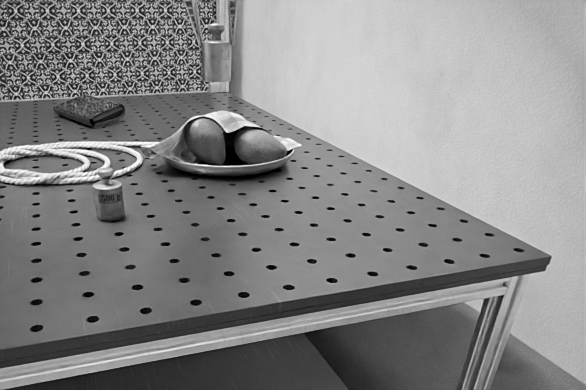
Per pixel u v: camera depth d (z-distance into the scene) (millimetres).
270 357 1254
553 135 697
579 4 634
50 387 1155
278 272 575
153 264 591
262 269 581
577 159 671
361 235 665
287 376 1192
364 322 1232
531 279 770
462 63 820
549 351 763
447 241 650
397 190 819
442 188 911
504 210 794
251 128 897
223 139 876
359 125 1111
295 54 1317
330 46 1161
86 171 901
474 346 707
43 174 848
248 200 777
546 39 682
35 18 1405
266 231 675
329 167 927
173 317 494
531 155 733
